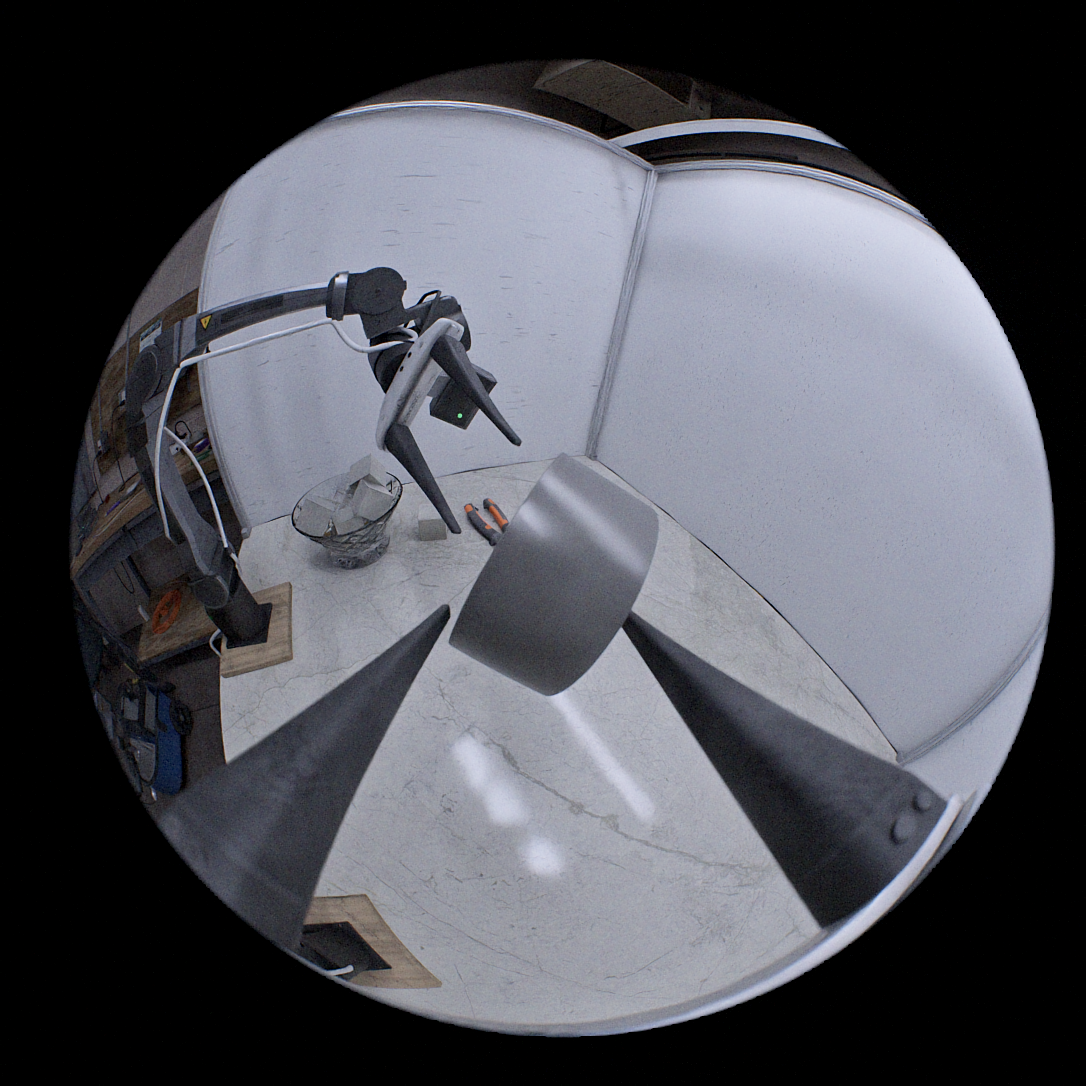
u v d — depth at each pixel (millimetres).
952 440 157
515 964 80
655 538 110
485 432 715
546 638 98
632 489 823
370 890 120
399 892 133
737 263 360
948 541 201
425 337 192
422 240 324
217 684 650
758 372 446
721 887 163
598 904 162
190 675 576
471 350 555
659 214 411
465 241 366
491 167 240
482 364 592
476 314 502
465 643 107
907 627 287
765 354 418
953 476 173
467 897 152
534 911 150
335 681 309
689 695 59
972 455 122
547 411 764
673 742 333
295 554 445
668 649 76
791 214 190
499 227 372
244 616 264
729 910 128
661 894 168
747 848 203
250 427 355
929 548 240
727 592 571
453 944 91
